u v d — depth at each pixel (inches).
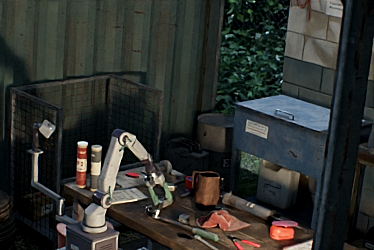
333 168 108.60
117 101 261.25
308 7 254.27
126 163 272.26
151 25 263.69
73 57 246.64
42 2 233.84
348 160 108.01
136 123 269.24
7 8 226.33
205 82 285.89
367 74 105.97
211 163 272.92
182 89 280.78
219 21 290.47
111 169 157.07
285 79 264.62
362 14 102.02
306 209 252.13
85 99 252.21
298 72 260.54
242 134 245.29
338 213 109.71
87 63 249.14
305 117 236.85
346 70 104.95
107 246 156.69
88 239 154.32
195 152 266.44
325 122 233.68
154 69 270.40
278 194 250.02
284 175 247.52
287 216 245.80
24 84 235.35
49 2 235.27
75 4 242.01
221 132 269.64
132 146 160.19
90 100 253.65
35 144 166.23
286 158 234.80
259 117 239.71
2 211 211.94
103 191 157.40
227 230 164.59
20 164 231.92
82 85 250.29
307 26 255.36
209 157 267.58
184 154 268.09
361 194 250.13
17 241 231.56
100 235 155.64
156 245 202.17
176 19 270.01
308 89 258.95
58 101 245.34
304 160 230.34
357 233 253.12
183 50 276.86
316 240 110.80
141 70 264.80
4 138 236.95
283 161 235.73
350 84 104.82
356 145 108.42
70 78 247.91
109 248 157.22
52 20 237.04
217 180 173.28
